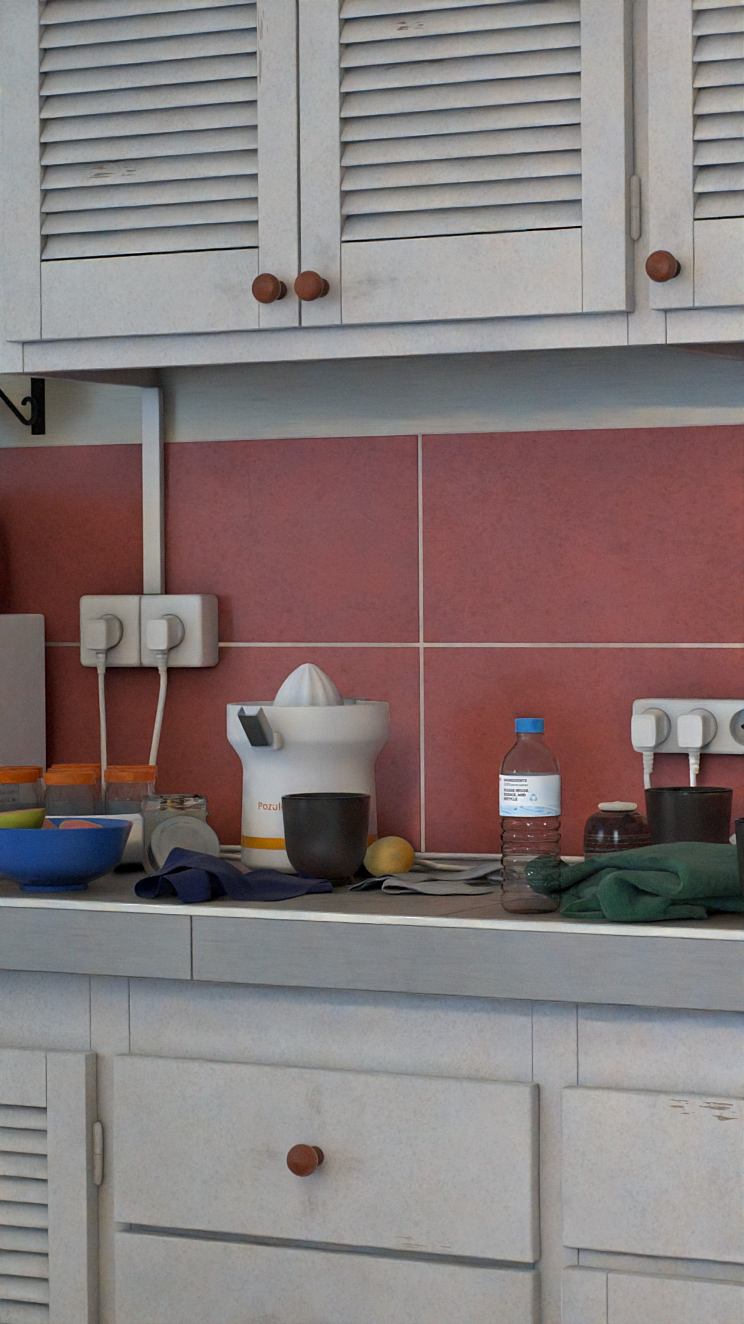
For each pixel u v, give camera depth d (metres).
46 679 3.867
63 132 3.462
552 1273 3.017
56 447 3.853
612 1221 2.966
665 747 3.459
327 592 3.689
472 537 3.604
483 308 3.233
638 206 3.168
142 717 3.806
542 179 3.215
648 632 3.509
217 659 3.753
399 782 3.652
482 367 3.605
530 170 3.209
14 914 3.186
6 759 3.717
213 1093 3.158
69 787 3.855
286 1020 3.142
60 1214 3.241
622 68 3.158
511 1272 3.015
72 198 3.461
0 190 3.521
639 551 3.512
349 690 3.679
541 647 3.568
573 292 3.187
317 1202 3.108
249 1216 3.143
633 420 3.522
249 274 3.355
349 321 3.303
